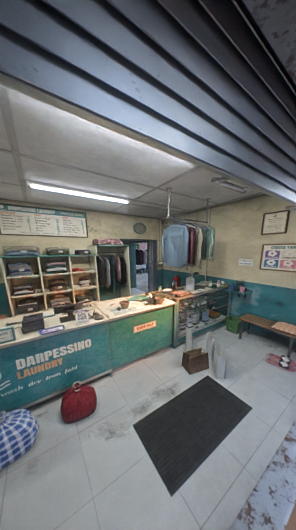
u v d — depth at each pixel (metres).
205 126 0.348
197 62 0.290
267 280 2.373
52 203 2.662
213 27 0.285
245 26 0.314
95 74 0.225
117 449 1.123
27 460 1.066
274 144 0.496
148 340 1.998
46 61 0.203
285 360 1.956
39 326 1.366
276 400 1.480
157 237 4.083
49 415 1.356
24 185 1.906
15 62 0.188
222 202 2.656
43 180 1.784
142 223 3.782
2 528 0.806
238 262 2.682
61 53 0.202
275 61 0.370
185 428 1.249
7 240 2.537
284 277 2.202
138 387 1.628
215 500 0.892
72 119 0.953
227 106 0.361
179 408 1.405
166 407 1.413
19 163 1.424
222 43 0.302
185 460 1.057
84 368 1.576
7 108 0.872
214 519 0.830
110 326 1.676
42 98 0.219
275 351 2.188
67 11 0.192
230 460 1.061
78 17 0.198
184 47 0.271
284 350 2.209
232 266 2.775
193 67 0.287
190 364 1.777
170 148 0.330
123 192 2.169
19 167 1.492
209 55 0.301
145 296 2.331
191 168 1.537
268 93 0.406
